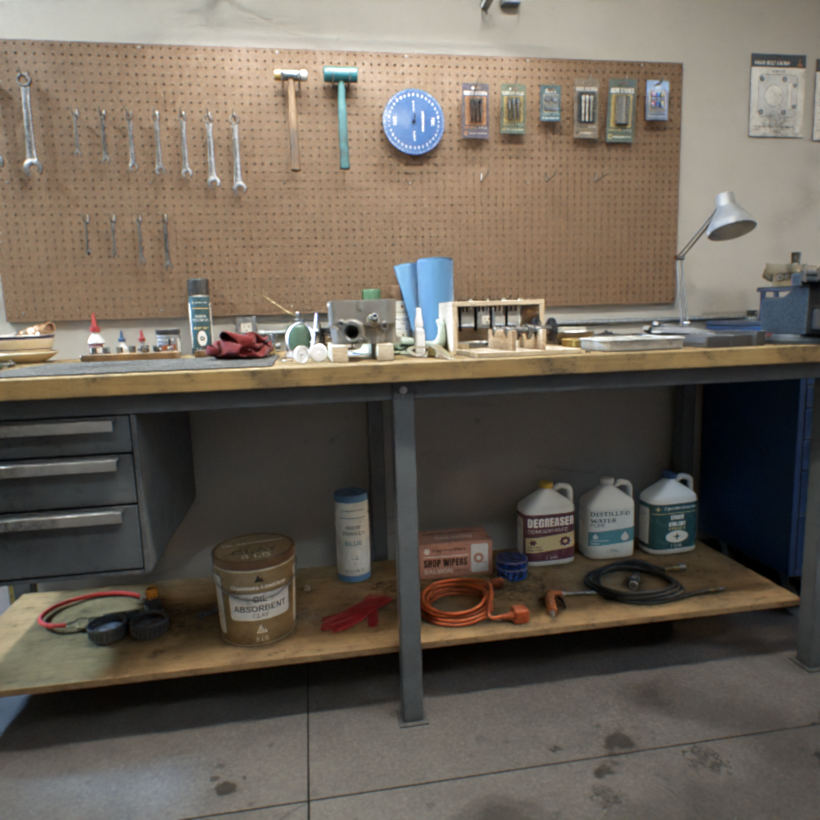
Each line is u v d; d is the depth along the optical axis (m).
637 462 2.326
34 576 1.343
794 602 1.735
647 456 2.329
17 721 1.587
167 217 1.923
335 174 1.986
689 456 2.245
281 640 1.601
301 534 2.156
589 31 2.074
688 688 1.637
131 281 1.932
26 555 1.334
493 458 2.231
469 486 2.231
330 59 1.935
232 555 1.582
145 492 1.378
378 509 2.084
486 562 1.963
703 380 1.534
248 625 1.563
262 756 1.431
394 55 1.964
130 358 1.715
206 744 1.478
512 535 2.285
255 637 1.571
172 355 1.732
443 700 1.618
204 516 2.093
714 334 1.621
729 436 2.177
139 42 1.863
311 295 2.026
